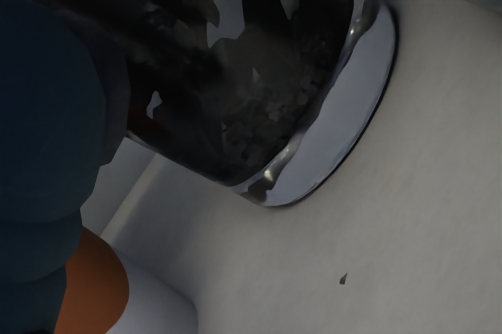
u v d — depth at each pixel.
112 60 0.067
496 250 0.318
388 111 0.395
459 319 0.317
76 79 0.063
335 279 0.374
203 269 0.451
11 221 0.062
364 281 0.361
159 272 0.481
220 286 0.434
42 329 0.066
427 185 0.357
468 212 0.335
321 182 0.409
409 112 0.384
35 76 0.061
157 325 0.422
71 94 0.062
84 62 0.064
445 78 0.376
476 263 0.322
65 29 0.065
